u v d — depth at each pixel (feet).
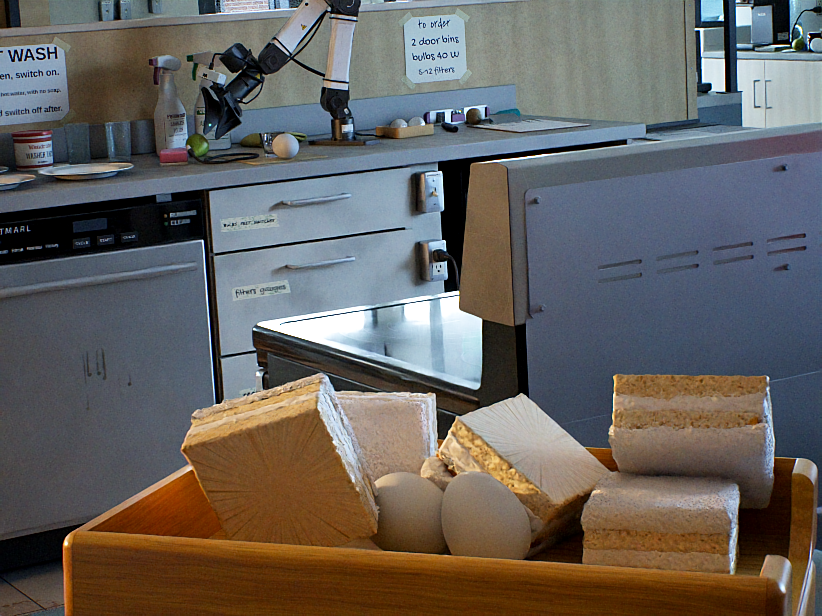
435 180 16.165
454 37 18.585
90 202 14.599
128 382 15.021
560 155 6.751
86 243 14.668
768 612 2.689
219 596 2.905
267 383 8.490
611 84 19.646
